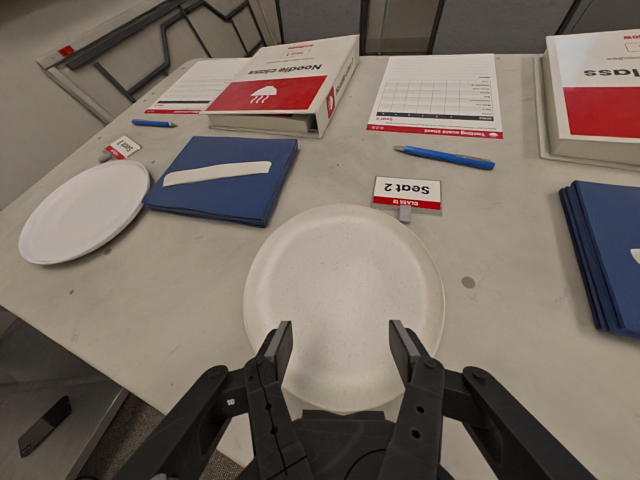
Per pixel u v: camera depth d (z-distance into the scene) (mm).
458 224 260
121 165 410
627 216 212
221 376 94
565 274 216
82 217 359
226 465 730
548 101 332
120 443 805
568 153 279
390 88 427
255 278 249
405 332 123
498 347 195
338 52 435
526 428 67
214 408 91
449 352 198
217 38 1601
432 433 63
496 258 234
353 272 240
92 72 1056
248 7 1801
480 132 331
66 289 298
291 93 387
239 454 184
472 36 661
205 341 235
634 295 179
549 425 166
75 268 315
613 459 153
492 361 190
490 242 244
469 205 271
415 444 60
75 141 1082
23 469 662
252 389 87
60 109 1012
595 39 346
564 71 322
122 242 327
